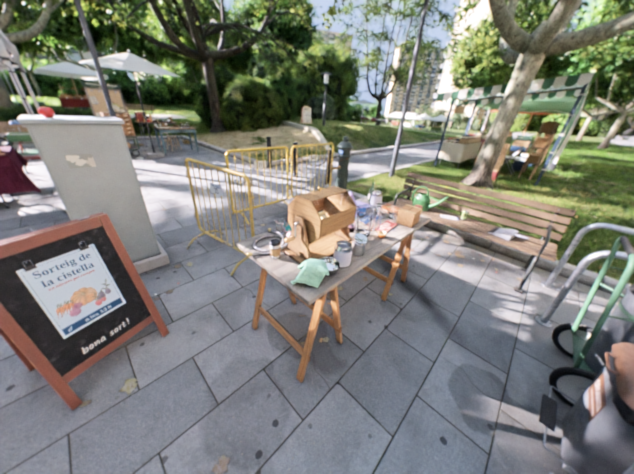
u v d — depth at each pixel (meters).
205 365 1.542
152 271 2.340
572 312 2.195
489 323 2.013
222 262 2.540
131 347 1.619
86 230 1.311
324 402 1.392
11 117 7.417
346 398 1.418
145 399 1.347
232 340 1.716
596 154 14.303
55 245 1.209
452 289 2.381
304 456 1.170
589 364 1.463
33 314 1.146
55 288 1.210
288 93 12.898
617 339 1.325
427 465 1.170
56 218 3.178
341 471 1.130
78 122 1.668
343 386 1.479
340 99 18.919
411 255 2.908
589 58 16.608
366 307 2.088
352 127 11.512
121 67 5.071
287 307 2.030
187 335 1.729
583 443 1.093
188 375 1.479
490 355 1.739
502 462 1.198
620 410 0.946
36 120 1.533
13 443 1.146
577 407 1.262
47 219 3.137
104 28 18.151
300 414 1.329
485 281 2.534
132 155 6.788
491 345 1.817
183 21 8.602
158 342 1.665
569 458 1.156
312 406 1.369
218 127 10.899
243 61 24.195
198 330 1.772
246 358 1.601
